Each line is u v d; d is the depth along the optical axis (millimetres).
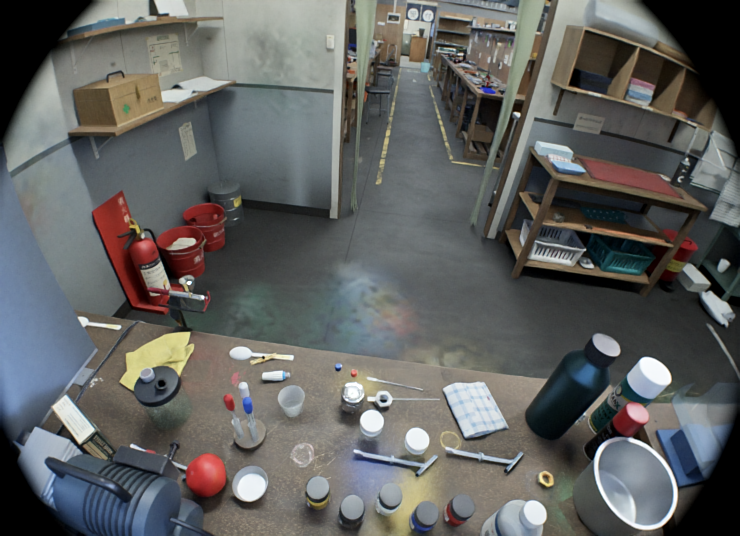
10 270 459
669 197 1781
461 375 730
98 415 579
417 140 4498
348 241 2459
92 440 471
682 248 2163
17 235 466
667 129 1976
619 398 577
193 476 471
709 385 1658
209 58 2039
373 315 1897
